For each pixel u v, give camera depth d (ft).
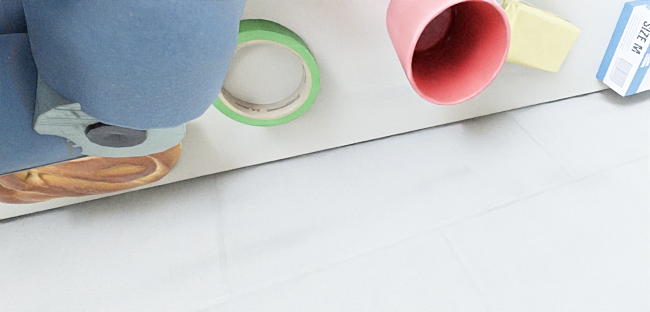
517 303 1.137
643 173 1.689
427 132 1.699
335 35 1.206
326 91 1.323
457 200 1.415
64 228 1.124
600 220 1.438
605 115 2.015
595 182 1.599
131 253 1.094
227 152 1.295
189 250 1.124
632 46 1.796
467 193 1.449
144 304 0.994
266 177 1.375
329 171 1.439
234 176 1.359
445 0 0.990
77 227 1.132
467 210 1.385
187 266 1.087
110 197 1.225
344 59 1.276
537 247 1.303
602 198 1.531
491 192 1.470
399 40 1.086
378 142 1.603
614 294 1.205
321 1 1.118
